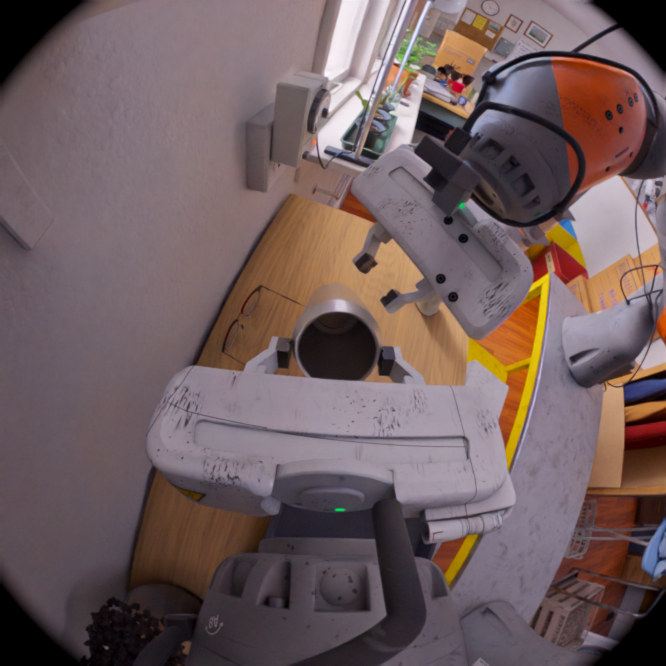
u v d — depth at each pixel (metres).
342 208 1.650
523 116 0.106
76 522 0.149
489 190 0.177
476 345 1.239
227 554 0.303
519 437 0.500
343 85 0.679
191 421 0.121
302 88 0.210
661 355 0.900
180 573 0.269
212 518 0.320
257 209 0.445
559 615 0.602
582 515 1.173
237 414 0.129
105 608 0.115
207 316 0.413
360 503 0.116
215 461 0.097
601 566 1.099
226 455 0.108
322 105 0.242
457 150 0.139
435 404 0.146
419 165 0.210
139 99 0.107
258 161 0.311
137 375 0.251
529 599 0.342
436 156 0.138
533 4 1.035
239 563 0.067
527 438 0.489
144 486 0.312
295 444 0.122
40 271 0.096
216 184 0.273
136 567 0.250
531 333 1.672
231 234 0.383
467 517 0.110
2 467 0.072
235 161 0.288
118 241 0.161
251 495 0.098
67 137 0.074
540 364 0.575
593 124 0.099
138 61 0.083
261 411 0.132
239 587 0.058
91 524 0.174
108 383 0.199
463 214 0.184
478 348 1.236
